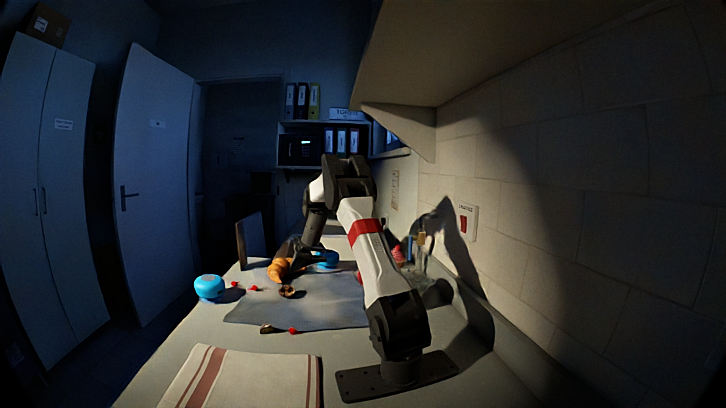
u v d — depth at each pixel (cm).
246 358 33.3
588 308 20.9
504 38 29.1
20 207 34.2
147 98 138.6
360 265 40.6
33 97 38.2
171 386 21.0
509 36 28.2
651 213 14.1
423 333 33.5
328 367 35.2
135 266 125.8
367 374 32.8
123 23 132.1
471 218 53.4
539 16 21.4
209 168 369.7
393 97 67.6
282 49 219.2
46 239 54.1
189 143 213.1
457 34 30.7
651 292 12.0
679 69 8.1
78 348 55.3
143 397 16.3
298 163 202.1
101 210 143.8
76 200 85.8
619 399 9.3
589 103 23.1
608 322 16.9
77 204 86.6
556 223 29.8
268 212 259.4
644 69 13.2
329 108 212.8
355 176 53.4
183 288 187.6
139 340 102.9
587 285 22.2
